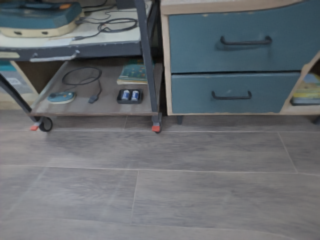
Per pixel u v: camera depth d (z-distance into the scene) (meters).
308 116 0.824
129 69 0.912
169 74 0.608
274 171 0.663
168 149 0.768
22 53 0.556
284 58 0.522
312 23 0.458
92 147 0.809
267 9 0.442
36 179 0.723
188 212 0.597
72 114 0.752
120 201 0.640
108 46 0.520
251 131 0.795
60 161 0.773
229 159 0.714
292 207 0.581
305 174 0.648
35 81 0.875
